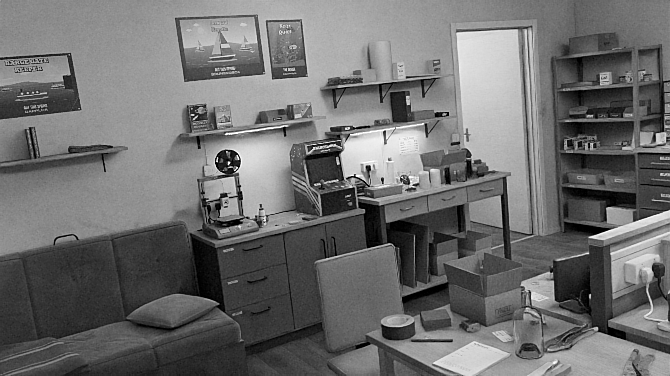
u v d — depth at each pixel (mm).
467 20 5320
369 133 4871
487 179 4709
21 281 3449
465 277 2244
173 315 3337
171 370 3246
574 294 2223
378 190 4312
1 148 3528
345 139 4756
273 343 4054
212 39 4133
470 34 6751
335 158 4381
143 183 3968
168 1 3961
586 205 5892
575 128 6193
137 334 3363
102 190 3838
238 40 4231
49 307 3522
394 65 4746
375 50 4632
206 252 3914
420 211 4423
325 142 4264
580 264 2218
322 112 4629
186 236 3940
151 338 3293
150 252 3812
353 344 2800
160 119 3994
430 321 2232
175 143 4058
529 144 6003
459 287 2309
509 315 2236
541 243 5809
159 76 3969
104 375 3060
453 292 2352
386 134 4959
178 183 4090
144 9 3886
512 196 6281
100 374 3050
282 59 4418
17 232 3606
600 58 5892
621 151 5440
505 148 6258
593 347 1949
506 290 2215
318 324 4228
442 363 1934
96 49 3755
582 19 5986
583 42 5633
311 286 4105
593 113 5752
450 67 5260
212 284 3921
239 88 4264
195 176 4148
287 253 3989
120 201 3901
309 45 4527
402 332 2157
